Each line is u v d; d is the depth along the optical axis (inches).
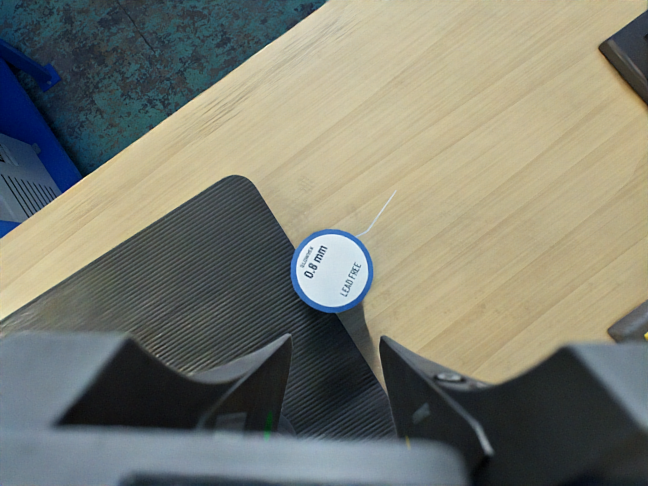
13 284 8.74
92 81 47.11
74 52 47.56
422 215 8.37
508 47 8.57
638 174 8.19
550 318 8.04
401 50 8.70
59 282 8.48
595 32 8.49
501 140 8.41
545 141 8.35
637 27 8.06
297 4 46.50
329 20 8.85
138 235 8.47
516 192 8.30
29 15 48.32
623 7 8.51
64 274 8.69
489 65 8.56
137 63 46.99
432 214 8.36
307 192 8.55
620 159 8.24
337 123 8.64
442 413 2.54
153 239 8.44
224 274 8.29
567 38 8.52
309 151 8.62
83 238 8.74
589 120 8.34
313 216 8.49
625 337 7.46
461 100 8.53
